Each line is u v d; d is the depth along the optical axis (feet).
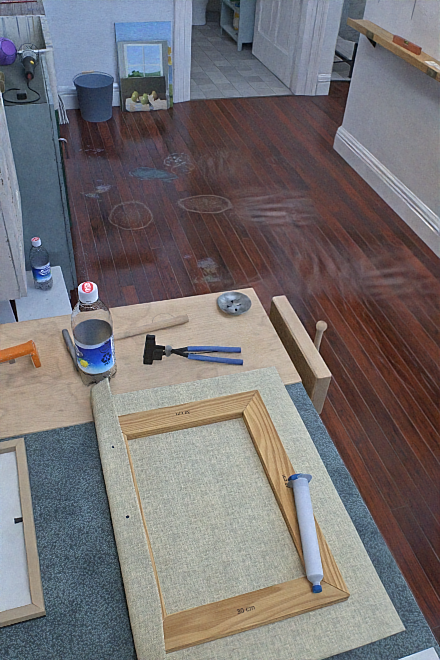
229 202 10.794
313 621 2.551
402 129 10.380
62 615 2.506
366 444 6.793
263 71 16.569
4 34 9.278
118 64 13.209
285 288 8.937
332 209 10.835
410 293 9.038
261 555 2.774
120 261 9.209
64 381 3.538
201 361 3.738
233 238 9.891
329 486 3.088
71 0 12.187
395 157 10.743
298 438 3.318
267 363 3.760
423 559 5.742
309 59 14.646
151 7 12.763
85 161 11.709
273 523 2.907
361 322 8.444
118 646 2.425
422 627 2.553
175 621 2.462
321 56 14.723
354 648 2.473
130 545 2.688
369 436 6.884
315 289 8.964
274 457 3.139
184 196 10.862
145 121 13.377
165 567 2.702
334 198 11.157
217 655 2.421
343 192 11.362
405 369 7.769
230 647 2.449
